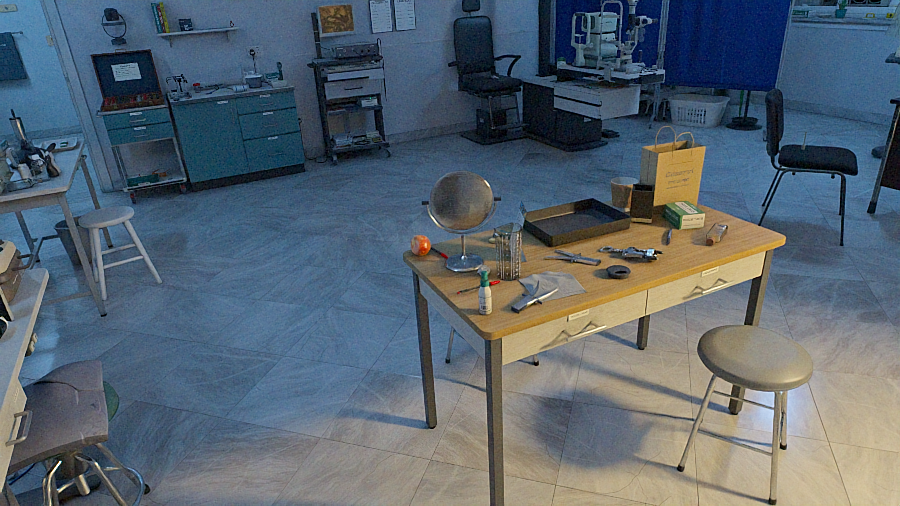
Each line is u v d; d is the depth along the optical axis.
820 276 3.217
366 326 3.016
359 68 5.332
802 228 3.796
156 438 2.342
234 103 5.042
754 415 2.268
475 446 2.202
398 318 3.069
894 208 4.004
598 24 5.156
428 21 6.084
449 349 2.653
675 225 2.065
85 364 1.860
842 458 2.050
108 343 3.009
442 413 2.380
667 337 2.774
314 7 5.559
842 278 3.183
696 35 5.874
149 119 4.822
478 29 6.205
